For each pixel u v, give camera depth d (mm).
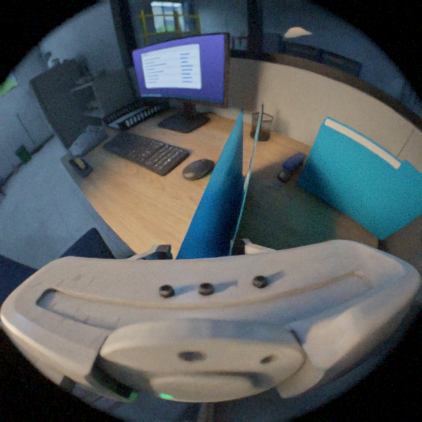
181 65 455
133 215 428
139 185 493
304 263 68
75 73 1057
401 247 397
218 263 79
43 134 2705
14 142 2043
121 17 494
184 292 58
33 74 1477
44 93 910
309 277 57
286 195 435
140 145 593
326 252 74
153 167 518
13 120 1732
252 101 650
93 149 676
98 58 877
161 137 655
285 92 523
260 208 416
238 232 381
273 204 420
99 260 83
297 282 56
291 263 71
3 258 330
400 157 338
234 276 67
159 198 456
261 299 52
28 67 1217
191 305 52
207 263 80
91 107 1283
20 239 1221
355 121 411
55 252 1136
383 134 350
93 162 605
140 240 383
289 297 51
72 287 53
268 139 592
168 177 503
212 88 479
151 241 381
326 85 391
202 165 471
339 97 391
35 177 1961
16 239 1220
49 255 1115
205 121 697
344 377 396
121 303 51
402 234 422
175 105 947
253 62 488
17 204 1613
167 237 385
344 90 357
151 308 51
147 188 483
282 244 354
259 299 52
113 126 795
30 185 1847
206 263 80
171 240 380
